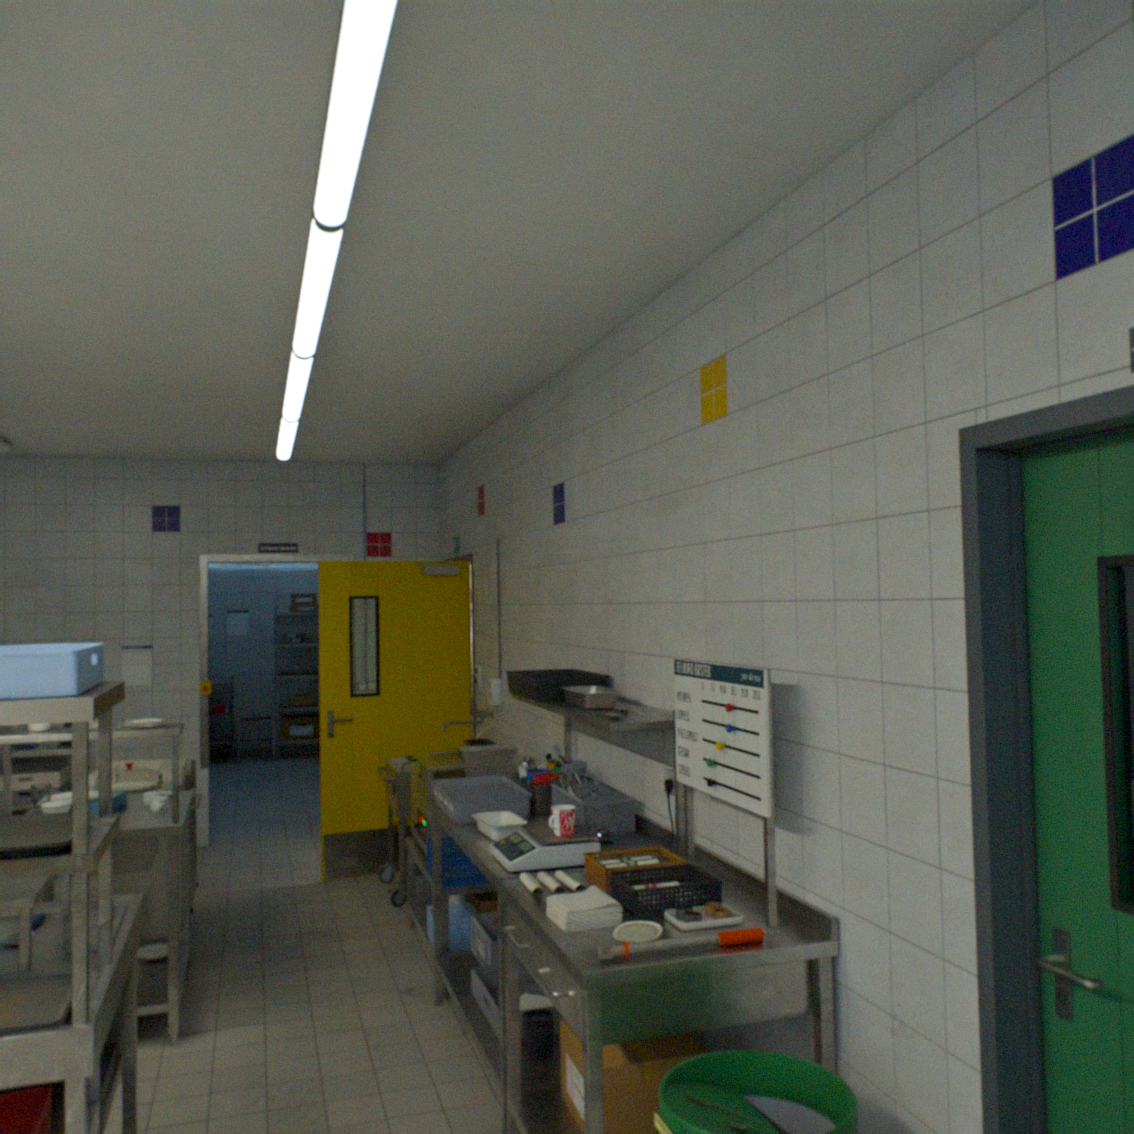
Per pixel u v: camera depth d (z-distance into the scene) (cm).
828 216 269.4
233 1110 364.3
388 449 747.2
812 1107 237.8
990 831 211.5
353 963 512.0
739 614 320.2
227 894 640.0
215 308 388.6
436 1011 449.6
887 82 227.2
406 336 434.2
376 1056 405.8
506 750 530.0
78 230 306.5
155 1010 418.7
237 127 242.8
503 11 197.3
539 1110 316.0
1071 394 189.9
